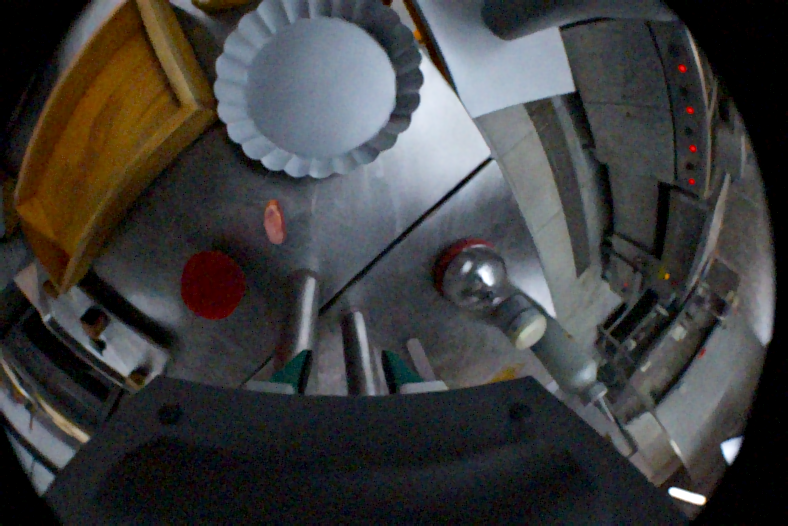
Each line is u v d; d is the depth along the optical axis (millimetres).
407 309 286
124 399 706
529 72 270
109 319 207
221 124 145
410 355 337
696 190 375
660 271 896
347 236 222
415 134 181
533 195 1153
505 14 177
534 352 342
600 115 682
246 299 238
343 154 180
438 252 250
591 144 1004
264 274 227
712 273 674
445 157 195
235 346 272
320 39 123
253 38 105
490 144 968
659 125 399
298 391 84
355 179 195
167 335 243
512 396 53
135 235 170
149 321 226
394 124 164
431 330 316
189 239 189
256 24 95
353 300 264
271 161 153
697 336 1266
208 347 265
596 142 836
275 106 147
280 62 128
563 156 1038
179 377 290
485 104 303
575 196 1200
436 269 261
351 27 121
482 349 370
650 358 1702
